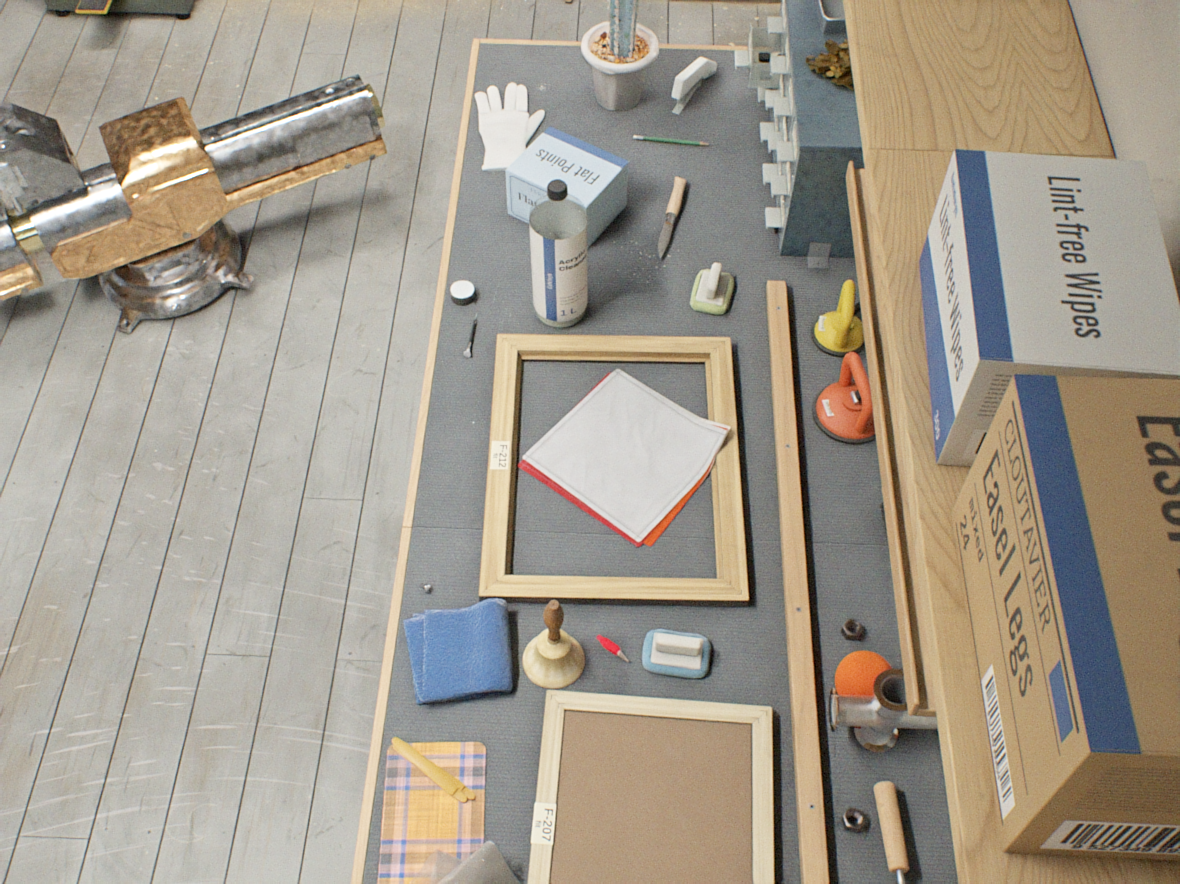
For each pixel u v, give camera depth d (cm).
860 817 154.7
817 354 199.4
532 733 162.6
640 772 157.9
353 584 277.9
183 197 305.3
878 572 176.4
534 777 159.2
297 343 318.1
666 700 163.2
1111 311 91.5
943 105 124.6
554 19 395.1
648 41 228.0
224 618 272.9
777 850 153.8
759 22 394.1
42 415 305.0
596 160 210.9
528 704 165.0
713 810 155.1
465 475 186.0
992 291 92.6
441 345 200.6
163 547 283.3
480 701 165.2
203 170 299.1
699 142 227.3
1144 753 67.9
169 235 312.7
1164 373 88.2
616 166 210.0
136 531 285.8
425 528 180.7
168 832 245.8
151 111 301.9
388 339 318.8
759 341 201.0
